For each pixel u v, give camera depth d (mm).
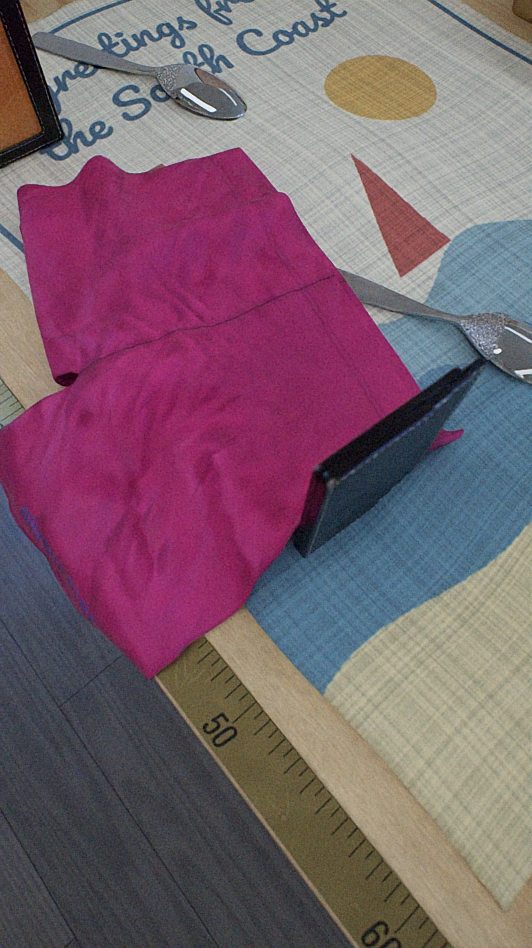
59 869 971
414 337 324
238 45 428
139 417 286
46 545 277
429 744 240
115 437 279
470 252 349
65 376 302
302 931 940
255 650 256
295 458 290
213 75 393
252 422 298
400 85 412
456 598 265
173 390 288
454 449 296
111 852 981
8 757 1038
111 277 315
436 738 241
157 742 1051
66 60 420
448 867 224
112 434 279
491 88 411
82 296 321
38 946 929
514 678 251
